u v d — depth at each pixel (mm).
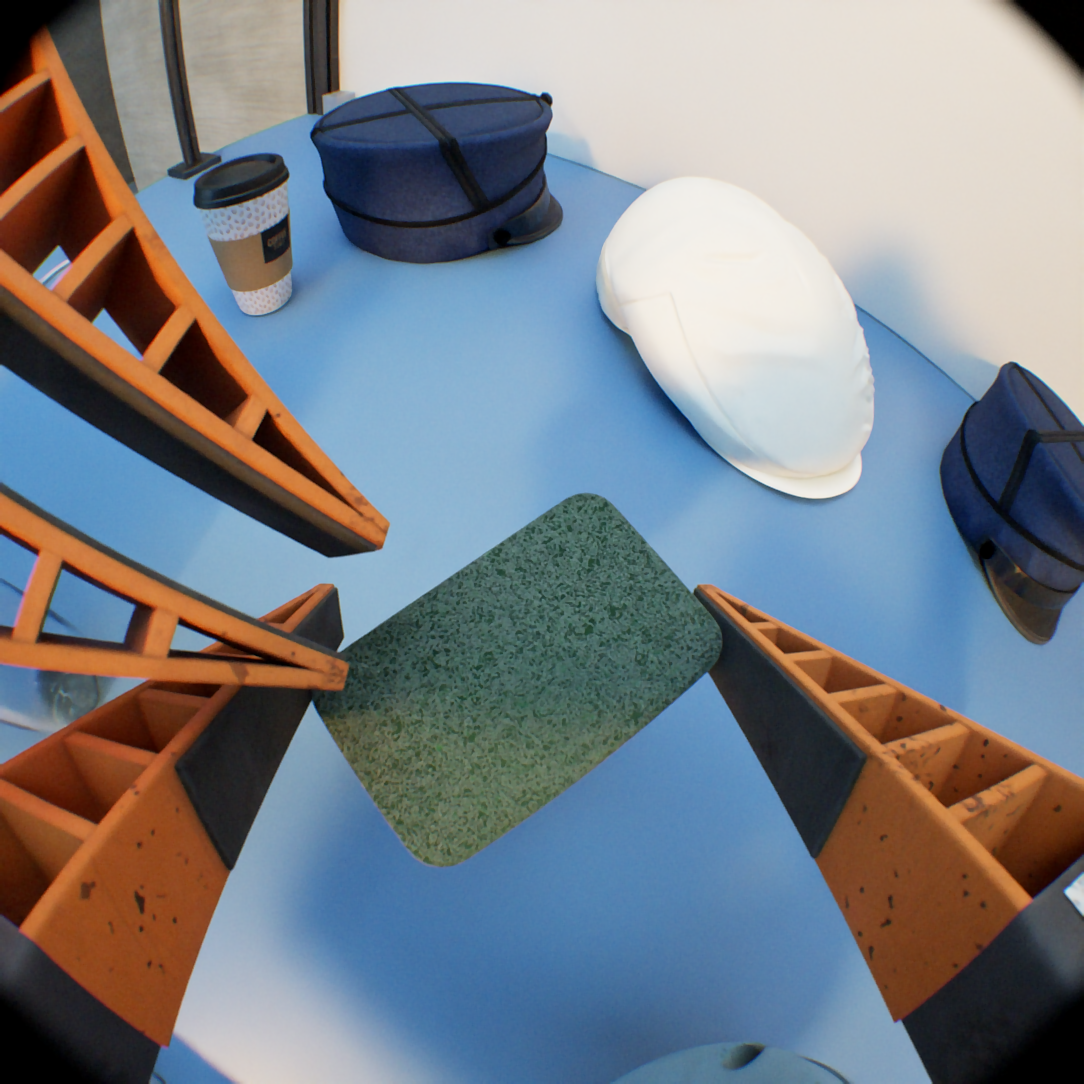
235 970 128
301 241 345
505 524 247
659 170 448
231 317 293
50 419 232
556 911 167
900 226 341
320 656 61
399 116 274
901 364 399
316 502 63
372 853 168
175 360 54
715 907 173
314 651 60
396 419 268
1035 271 267
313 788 176
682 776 201
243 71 610
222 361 52
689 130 392
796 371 254
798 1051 131
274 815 167
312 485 62
